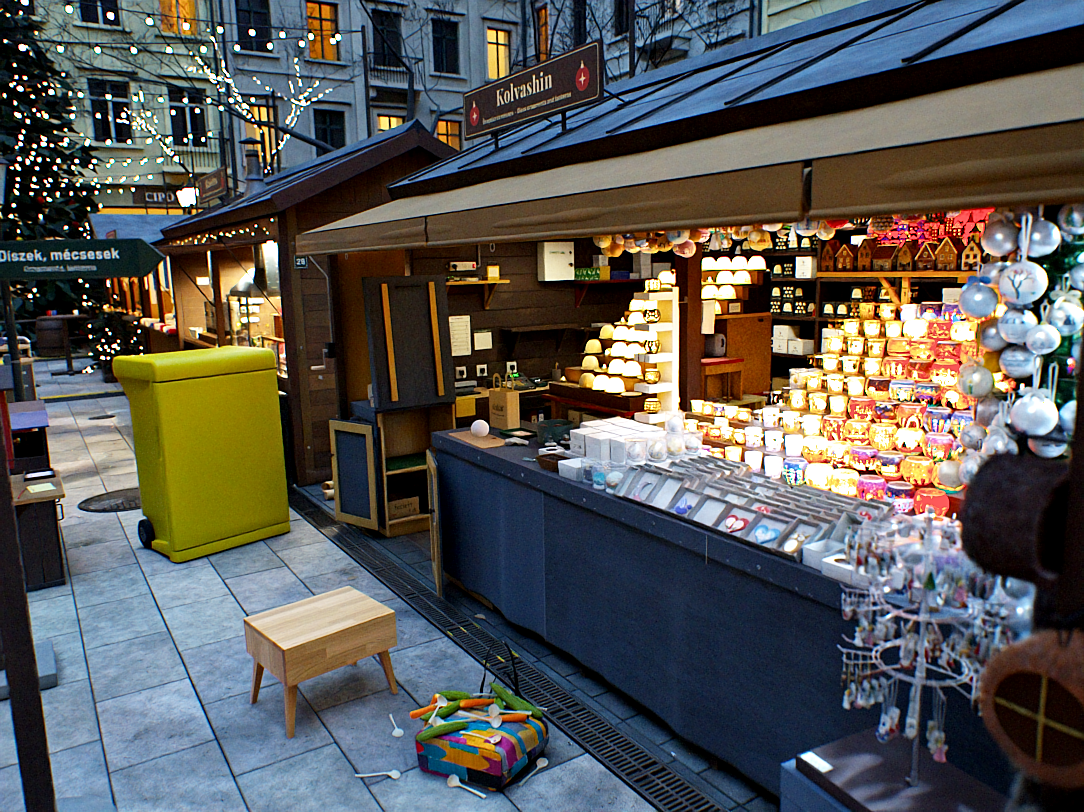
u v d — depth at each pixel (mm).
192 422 5185
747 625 2719
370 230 4295
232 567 5118
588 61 4191
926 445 3020
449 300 6094
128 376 5284
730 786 2873
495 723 2994
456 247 6068
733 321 4643
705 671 2917
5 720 3419
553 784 2909
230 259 11492
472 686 3600
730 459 3327
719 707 2884
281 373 7398
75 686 3687
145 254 2301
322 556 5275
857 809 1876
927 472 2931
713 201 2207
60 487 3646
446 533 4678
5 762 3123
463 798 2845
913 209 1715
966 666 1837
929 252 3531
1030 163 1516
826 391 3729
